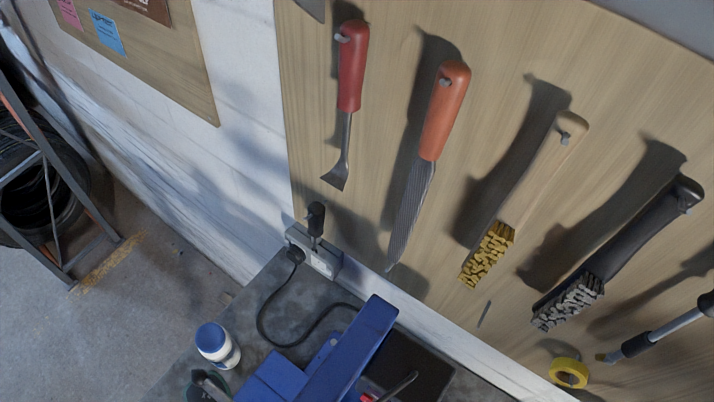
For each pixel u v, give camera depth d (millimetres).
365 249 733
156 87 861
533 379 719
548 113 333
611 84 279
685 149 268
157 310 1775
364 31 360
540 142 358
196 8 580
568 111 295
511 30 304
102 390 1507
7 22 1660
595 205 362
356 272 883
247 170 876
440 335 839
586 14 257
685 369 413
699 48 84
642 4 87
